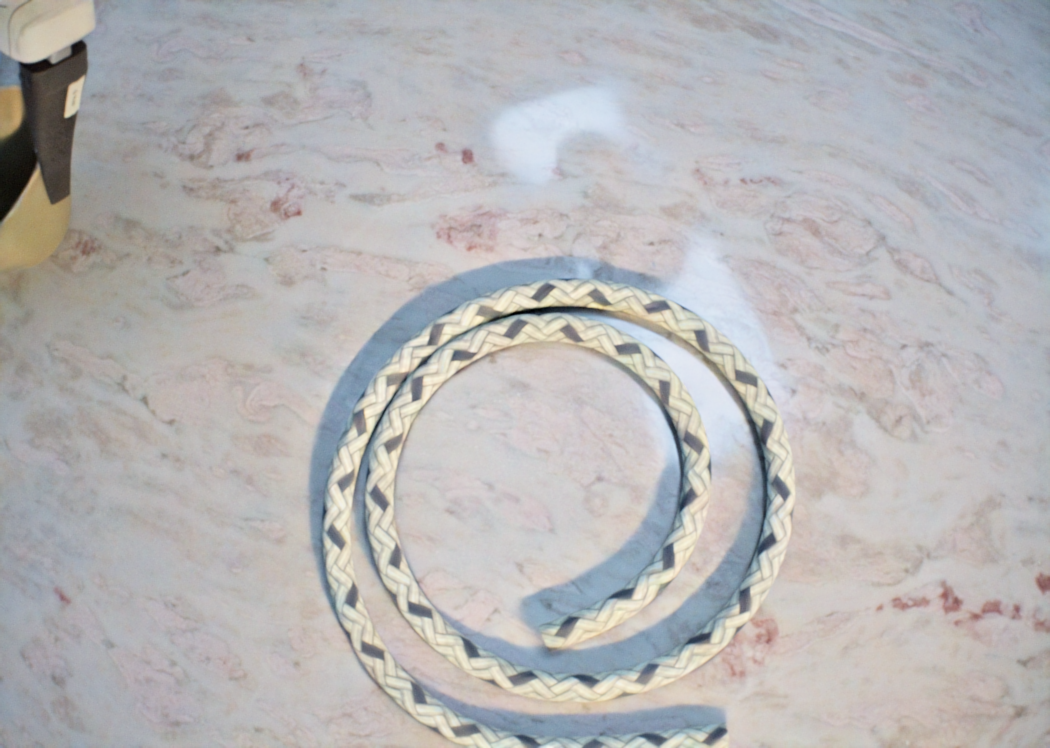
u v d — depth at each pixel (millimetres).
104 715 310
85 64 285
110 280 379
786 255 375
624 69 409
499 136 397
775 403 344
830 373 356
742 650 320
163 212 390
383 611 328
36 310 375
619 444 349
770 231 379
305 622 326
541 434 351
